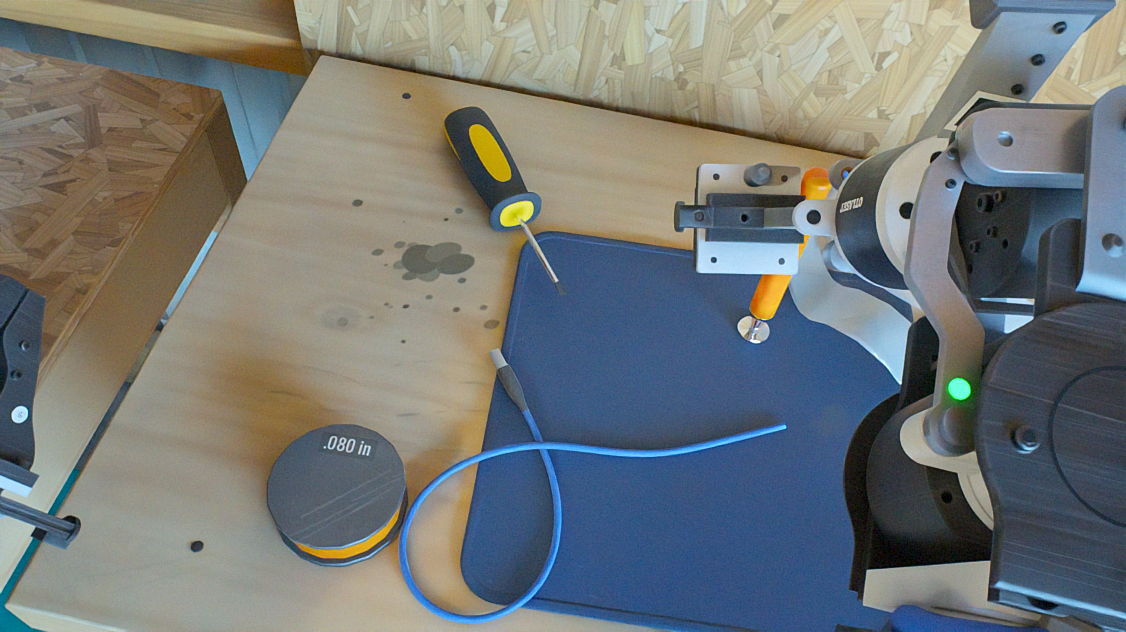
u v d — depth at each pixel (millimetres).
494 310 578
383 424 523
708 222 365
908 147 315
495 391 539
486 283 590
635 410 539
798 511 507
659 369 557
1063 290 207
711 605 472
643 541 490
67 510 479
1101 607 183
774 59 648
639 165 667
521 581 472
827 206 354
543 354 557
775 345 575
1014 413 195
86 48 992
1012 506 189
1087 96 622
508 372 538
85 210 679
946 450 209
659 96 694
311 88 690
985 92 286
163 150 721
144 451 502
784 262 381
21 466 372
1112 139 217
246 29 741
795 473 522
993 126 226
